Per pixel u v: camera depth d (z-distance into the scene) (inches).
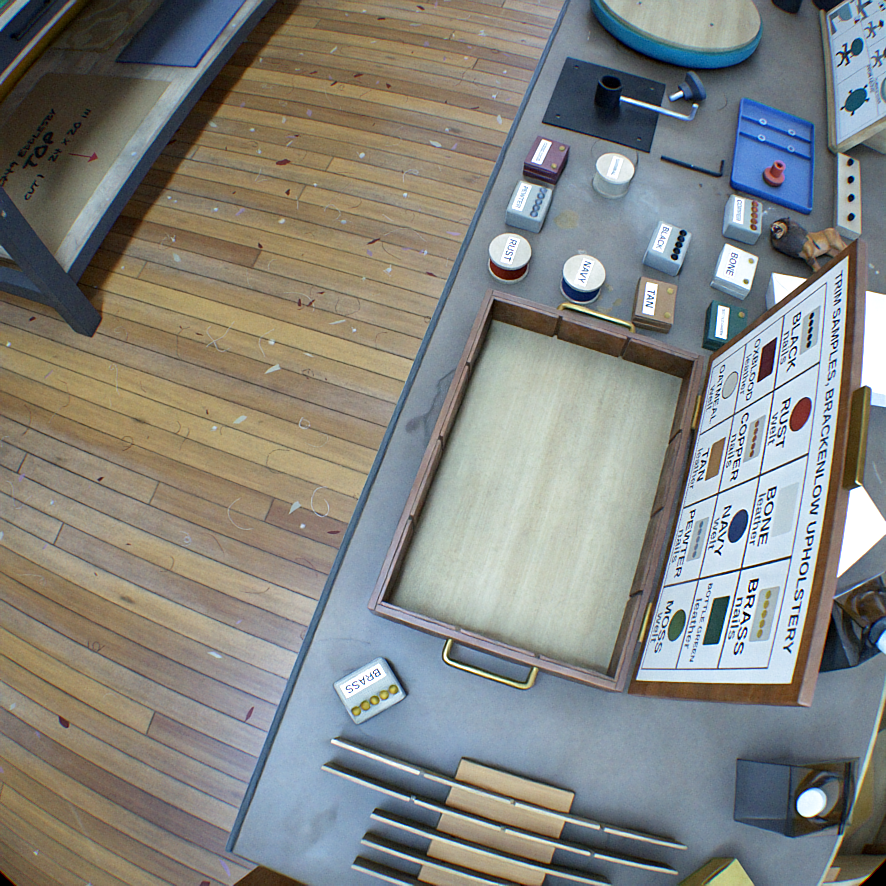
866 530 27.87
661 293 33.27
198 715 53.83
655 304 33.04
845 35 40.02
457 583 29.24
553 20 82.69
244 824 25.88
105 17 73.57
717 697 19.56
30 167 64.50
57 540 59.18
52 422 63.40
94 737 52.92
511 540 29.86
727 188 36.93
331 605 29.20
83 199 62.34
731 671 19.44
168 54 69.46
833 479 18.20
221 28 70.71
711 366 30.01
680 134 38.41
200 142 75.69
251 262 69.30
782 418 22.31
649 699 27.53
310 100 77.58
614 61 40.74
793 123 38.87
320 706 27.69
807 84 40.56
